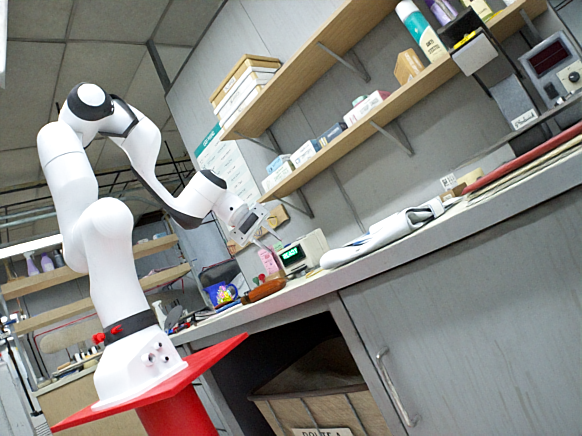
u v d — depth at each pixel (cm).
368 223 145.8
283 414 108.2
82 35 197.7
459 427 57.0
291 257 127.7
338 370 148.9
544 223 42.7
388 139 131.7
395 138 129.7
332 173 151.4
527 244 44.8
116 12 194.5
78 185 72.1
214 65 188.3
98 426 223.0
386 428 82.9
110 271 68.3
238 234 106.3
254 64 142.3
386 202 138.2
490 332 50.6
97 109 77.6
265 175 179.9
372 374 68.5
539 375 46.1
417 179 127.5
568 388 43.3
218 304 155.8
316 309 76.5
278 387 130.4
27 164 286.4
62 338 420.6
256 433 122.7
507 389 49.9
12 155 263.0
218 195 101.7
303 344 154.1
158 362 65.7
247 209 108.2
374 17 117.2
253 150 181.8
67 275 260.2
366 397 84.1
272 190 149.8
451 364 56.2
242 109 148.4
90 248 66.8
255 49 165.9
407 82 101.7
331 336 150.9
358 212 147.9
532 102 84.1
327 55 129.9
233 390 125.4
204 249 702.2
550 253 42.7
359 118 121.3
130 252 72.8
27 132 247.8
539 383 46.2
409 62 103.3
